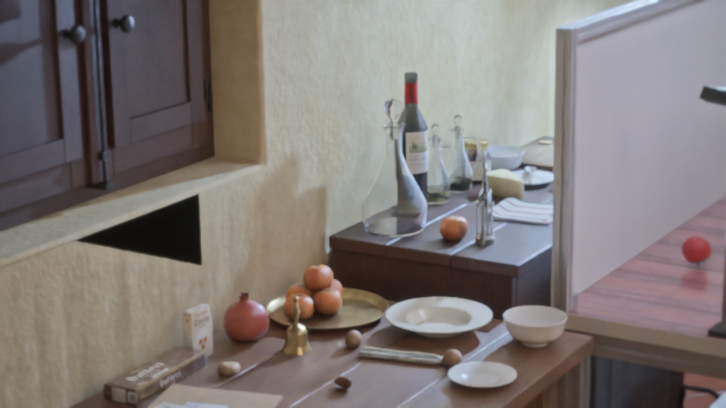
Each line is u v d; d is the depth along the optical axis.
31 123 2.737
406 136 3.483
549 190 3.749
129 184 3.029
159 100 3.035
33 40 2.716
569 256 3.223
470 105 3.962
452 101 3.876
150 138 3.042
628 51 3.434
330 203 3.441
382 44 3.550
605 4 4.634
